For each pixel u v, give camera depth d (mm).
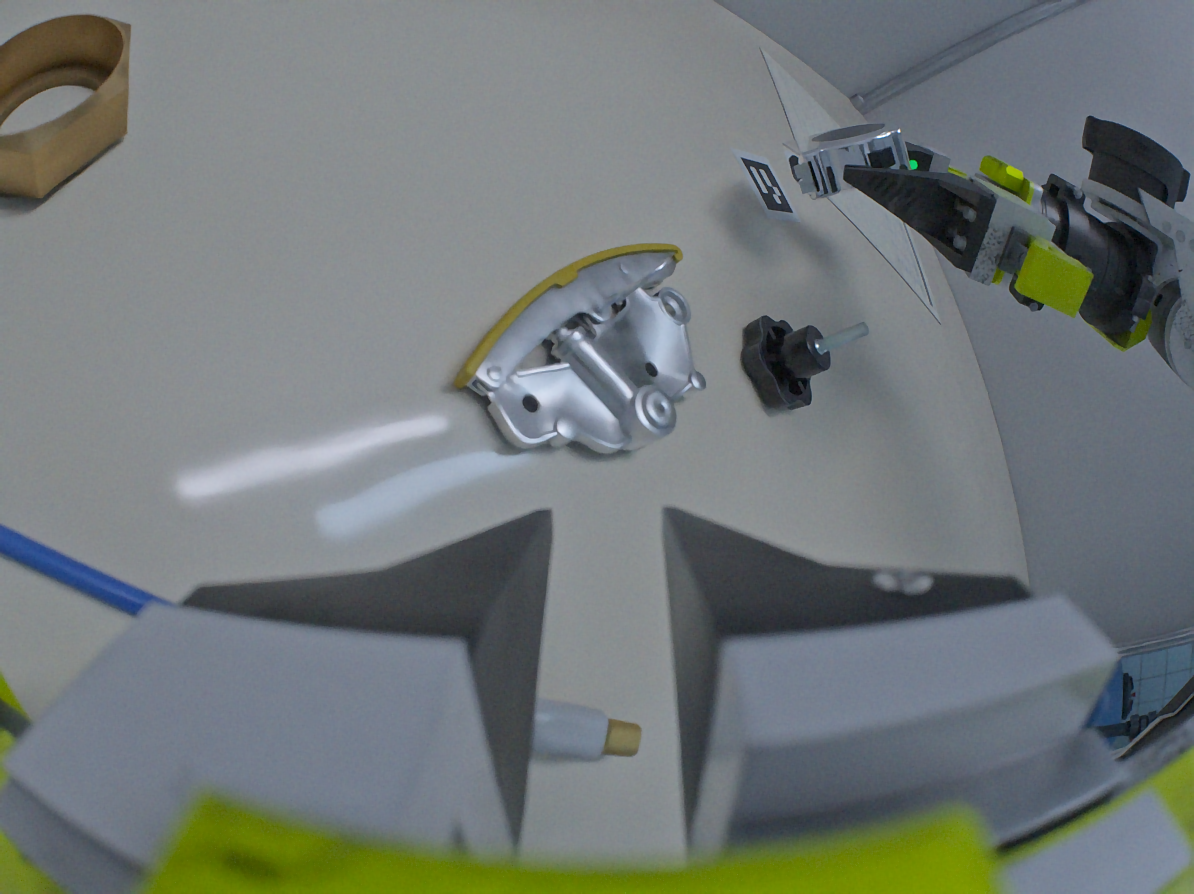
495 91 178
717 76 321
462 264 151
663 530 101
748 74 368
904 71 580
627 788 140
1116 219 179
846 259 359
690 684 60
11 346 69
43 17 64
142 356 91
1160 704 1752
